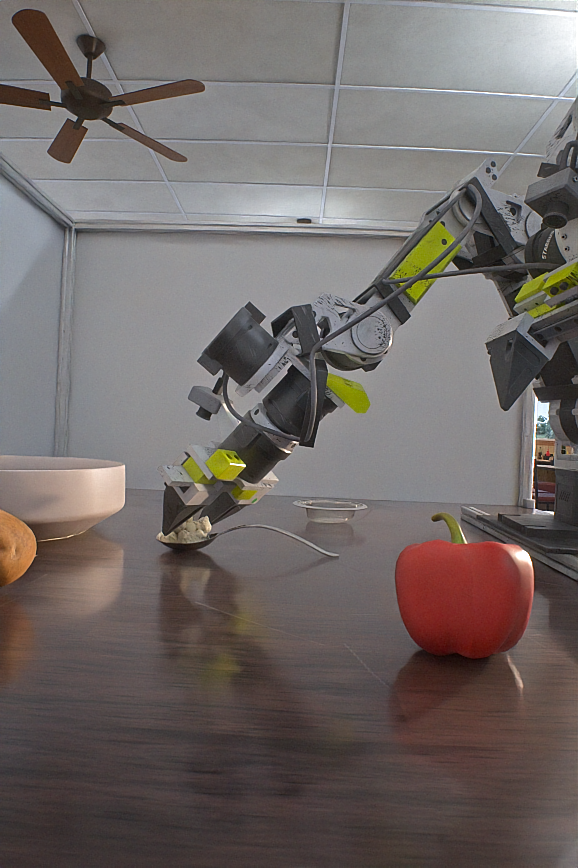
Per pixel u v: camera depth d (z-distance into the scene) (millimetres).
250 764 208
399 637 352
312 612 396
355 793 193
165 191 4277
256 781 198
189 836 168
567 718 251
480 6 2244
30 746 212
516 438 1116
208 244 1135
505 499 1118
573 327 401
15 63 2738
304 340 494
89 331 1145
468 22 2351
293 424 520
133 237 1140
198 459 502
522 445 1109
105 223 1126
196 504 520
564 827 176
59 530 587
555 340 439
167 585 448
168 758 210
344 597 436
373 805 187
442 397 1121
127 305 1142
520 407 1116
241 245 1133
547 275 414
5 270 913
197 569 505
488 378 1117
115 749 214
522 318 433
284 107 3087
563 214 373
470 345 1118
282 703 259
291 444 534
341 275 1126
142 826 171
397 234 1101
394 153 3549
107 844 162
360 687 279
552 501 5379
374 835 172
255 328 505
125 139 3486
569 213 383
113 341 1143
